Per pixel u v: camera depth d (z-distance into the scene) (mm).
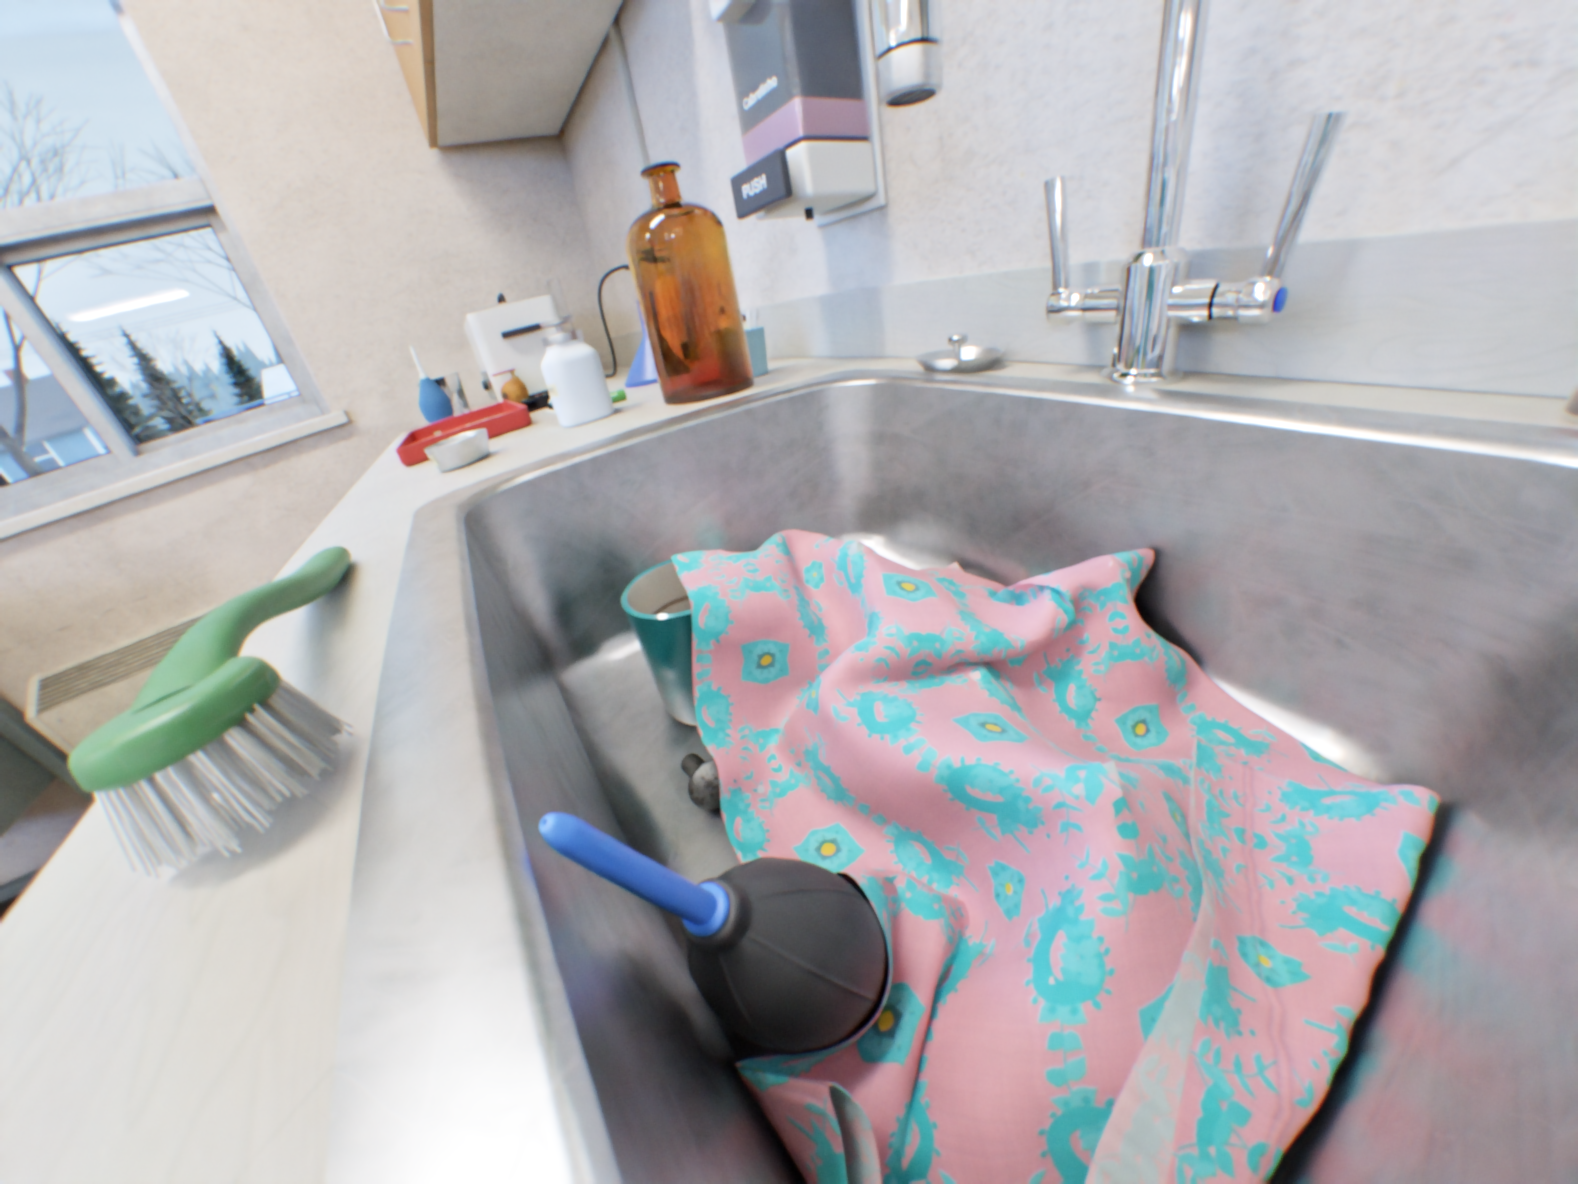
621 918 140
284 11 771
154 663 1001
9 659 908
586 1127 54
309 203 913
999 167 377
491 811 98
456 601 189
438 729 123
